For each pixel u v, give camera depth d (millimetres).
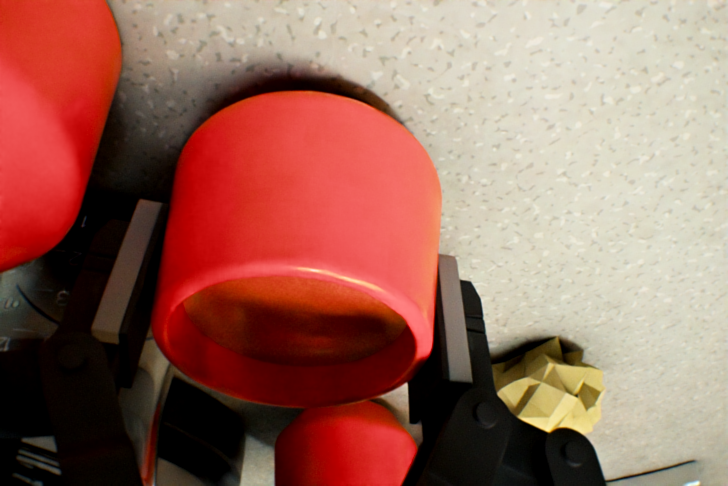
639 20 130
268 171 114
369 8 130
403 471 257
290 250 104
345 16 131
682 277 203
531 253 194
